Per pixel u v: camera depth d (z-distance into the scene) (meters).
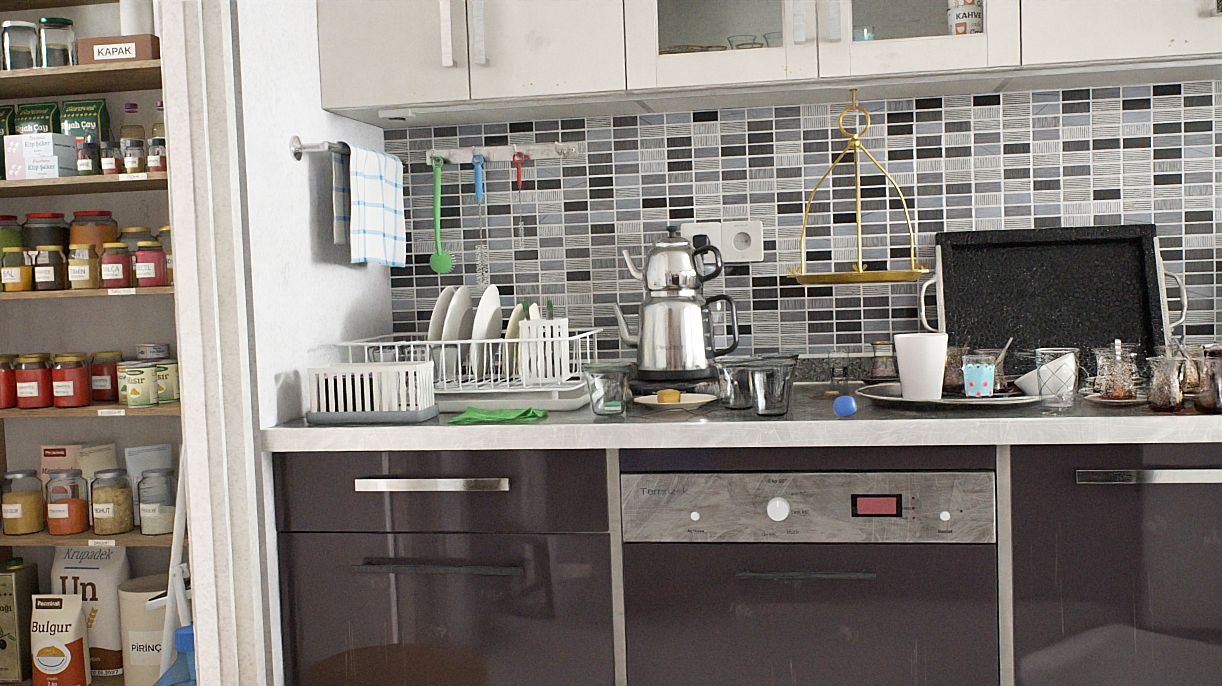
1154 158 2.386
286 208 2.173
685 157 2.546
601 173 2.579
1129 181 2.397
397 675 2.075
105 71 3.066
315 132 2.305
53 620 3.232
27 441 3.529
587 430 1.953
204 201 1.969
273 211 2.121
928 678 1.919
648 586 1.988
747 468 1.947
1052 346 2.354
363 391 2.097
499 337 2.457
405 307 2.674
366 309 2.537
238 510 2.007
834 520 1.928
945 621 1.908
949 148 2.452
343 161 2.303
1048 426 1.829
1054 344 2.354
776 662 1.959
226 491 2.001
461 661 2.053
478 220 2.632
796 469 1.934
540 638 2.026
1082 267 2.390
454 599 2.048
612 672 2.008
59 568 3.370
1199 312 2.390
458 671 2.055
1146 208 2.394
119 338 3.457
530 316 2.363
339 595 2.084
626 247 2.580
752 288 2.539
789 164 2.509
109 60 3.066
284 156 2.170
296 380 2.196
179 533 2.531
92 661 3.341
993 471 1.886
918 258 2.476
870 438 1.876
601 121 2.572
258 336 2.054
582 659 2.016
